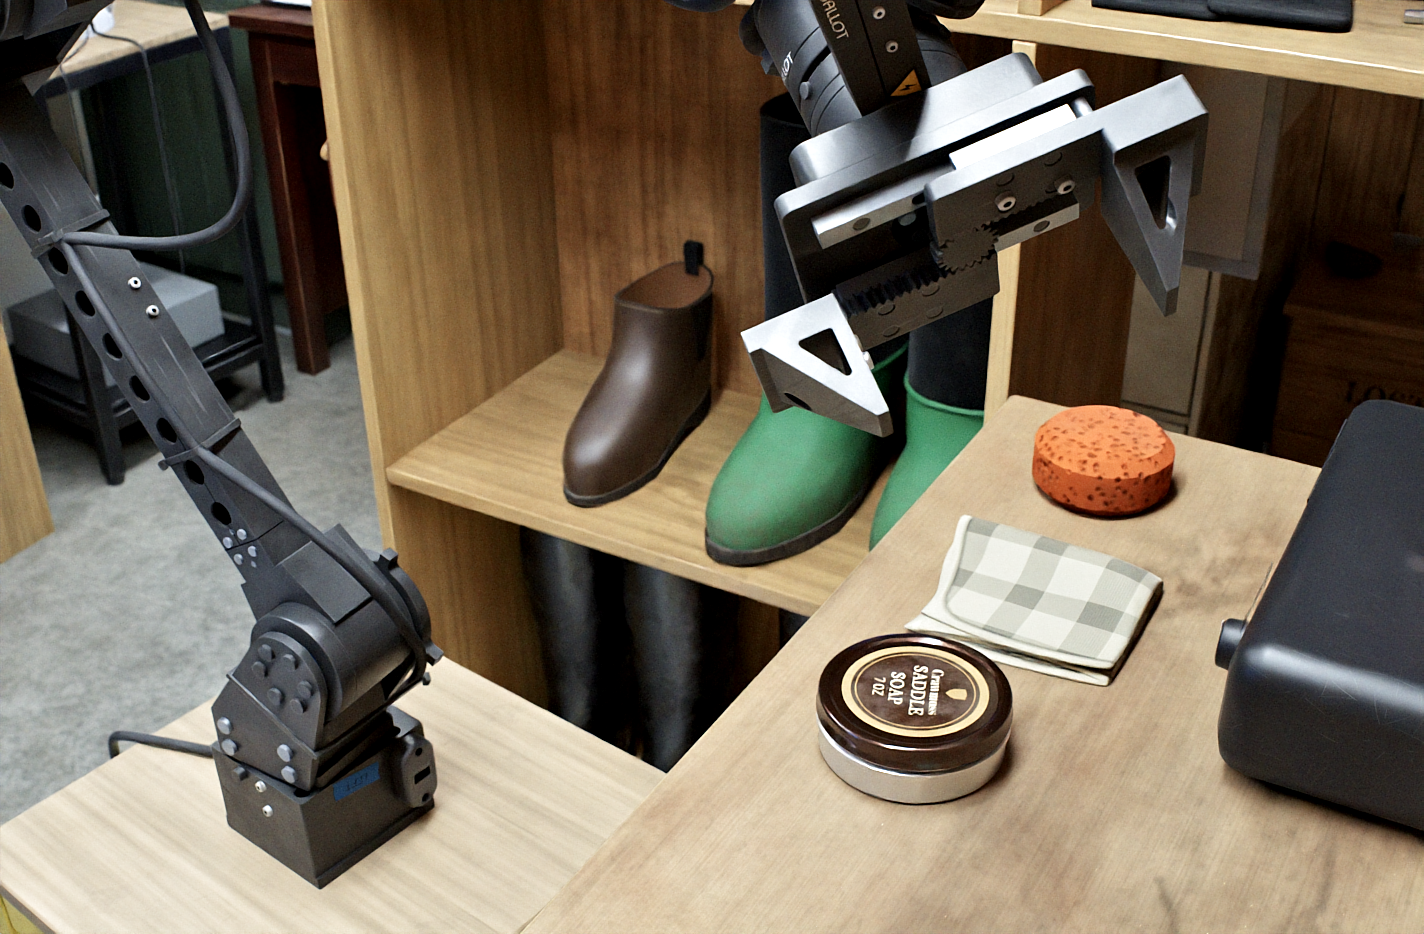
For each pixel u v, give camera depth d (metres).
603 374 1.621
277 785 0.908
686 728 1.848
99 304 0.818
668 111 1.660
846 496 1.514
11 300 3.113
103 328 0.843
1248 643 0.754
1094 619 0.891
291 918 0.906
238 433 0.867
